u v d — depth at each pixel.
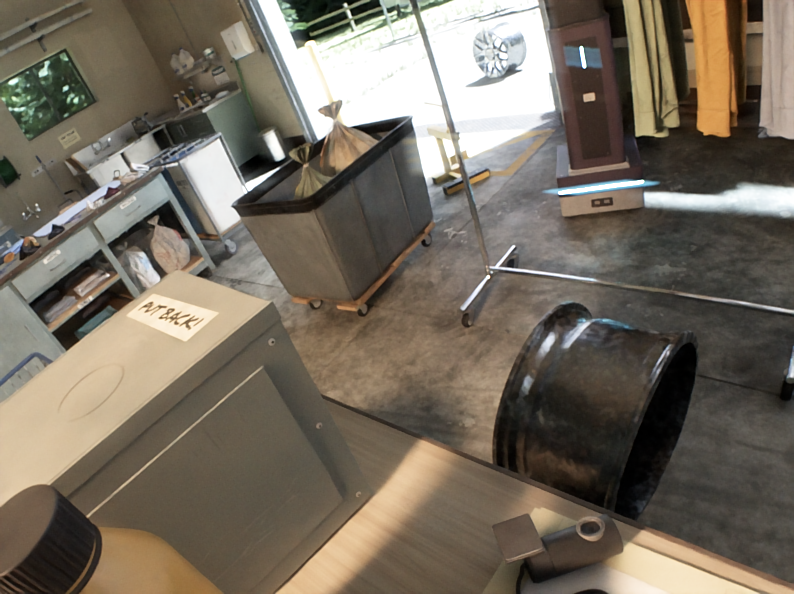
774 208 1.715
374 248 2.244
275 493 0.382
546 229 2.309
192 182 3.390
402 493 0.447
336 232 2.045
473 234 2.554
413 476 0.456
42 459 0.304
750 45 2.076
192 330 0.346
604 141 1.953
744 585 0.264
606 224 2.135
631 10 0.907
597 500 0.950
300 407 0.373
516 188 2.751
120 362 0.363
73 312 3.075
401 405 1.843
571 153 2.061
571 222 2.265
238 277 3.404
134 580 0.205
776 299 1.410
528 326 1.865
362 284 2.242
